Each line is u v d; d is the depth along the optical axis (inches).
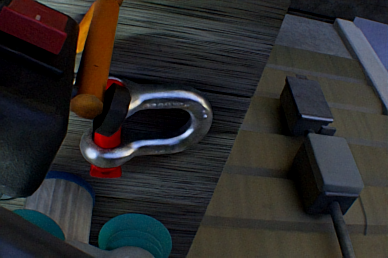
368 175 31.49
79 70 7.29
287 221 26.71
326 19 50.09
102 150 12.42
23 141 4.76
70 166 14.79
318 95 32.38
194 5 11.00
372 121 36.53
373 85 40.65
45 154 4.95
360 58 43.70
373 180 31.47
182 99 12.05
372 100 39.16
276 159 30.38
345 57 44.88
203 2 10.96
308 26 48.24
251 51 12.05
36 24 5.37
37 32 5.41
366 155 32.85
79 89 6.81
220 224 25.88
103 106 7.03
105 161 12.40
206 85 12.77
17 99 4.68
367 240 26.39
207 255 23.38
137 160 14.75
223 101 13.21
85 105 6.85
